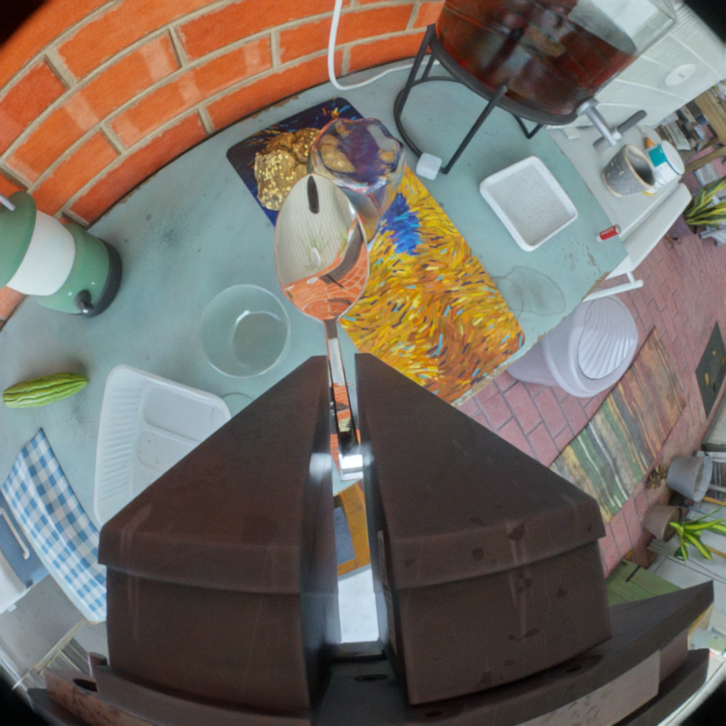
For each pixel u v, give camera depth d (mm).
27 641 439
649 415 1429
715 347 1569
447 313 393
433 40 251
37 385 293
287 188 346
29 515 303
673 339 1485
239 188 371
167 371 355
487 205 409
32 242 184
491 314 401
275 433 58
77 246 257
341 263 146
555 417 1346
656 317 1465
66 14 63
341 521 906
